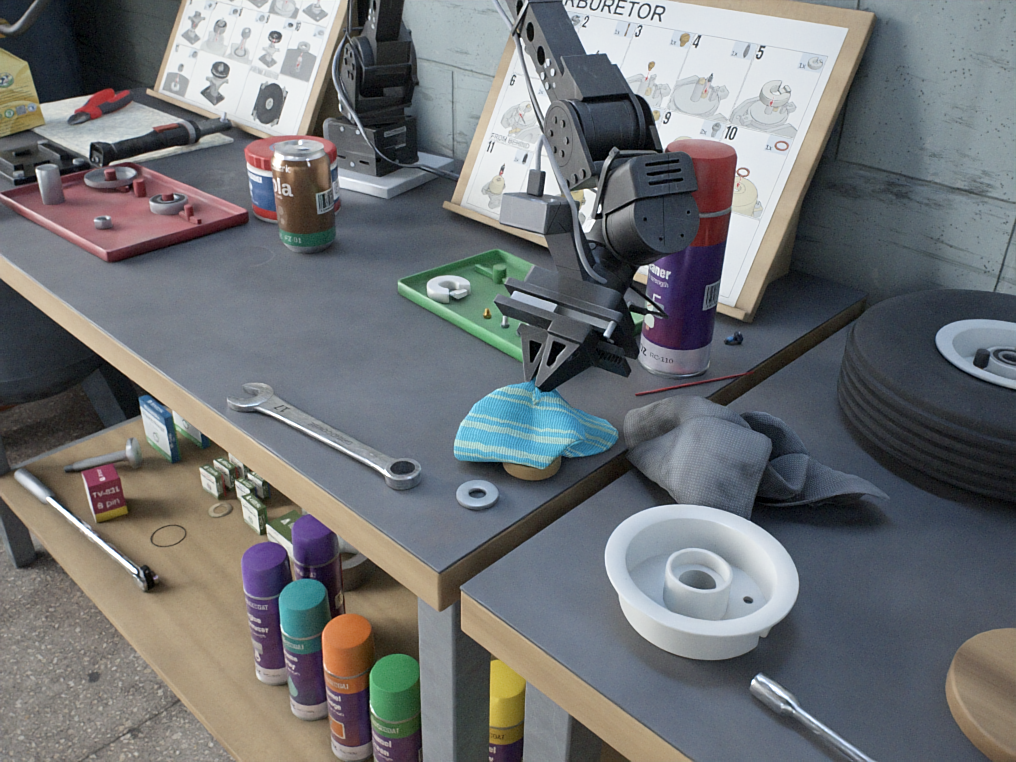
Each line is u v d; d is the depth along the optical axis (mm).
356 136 1295
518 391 722
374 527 678
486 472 733
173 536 1635
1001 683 544
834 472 712
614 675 560
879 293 1042
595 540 666
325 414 801
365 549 698
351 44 1236
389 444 764
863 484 690
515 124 1181
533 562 644
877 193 1005
